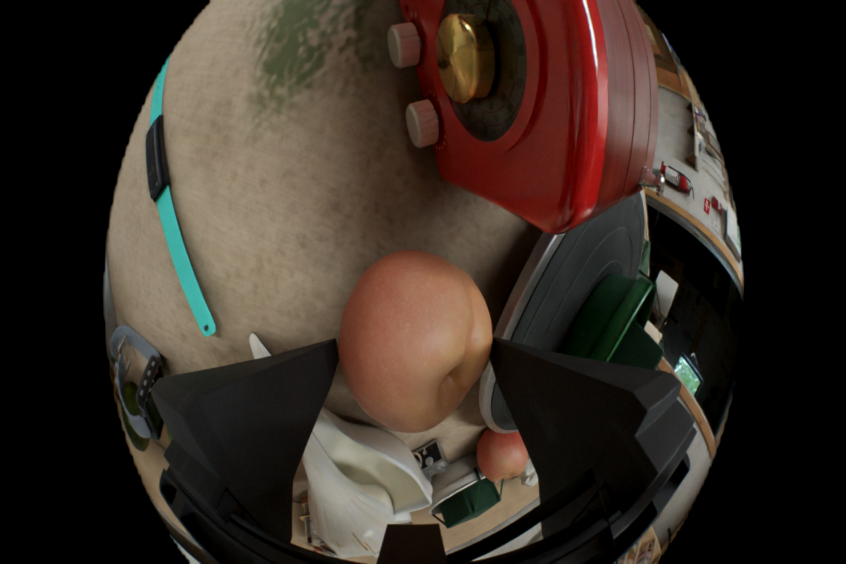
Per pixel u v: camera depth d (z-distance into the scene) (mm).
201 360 108
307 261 115
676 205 829
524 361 73
